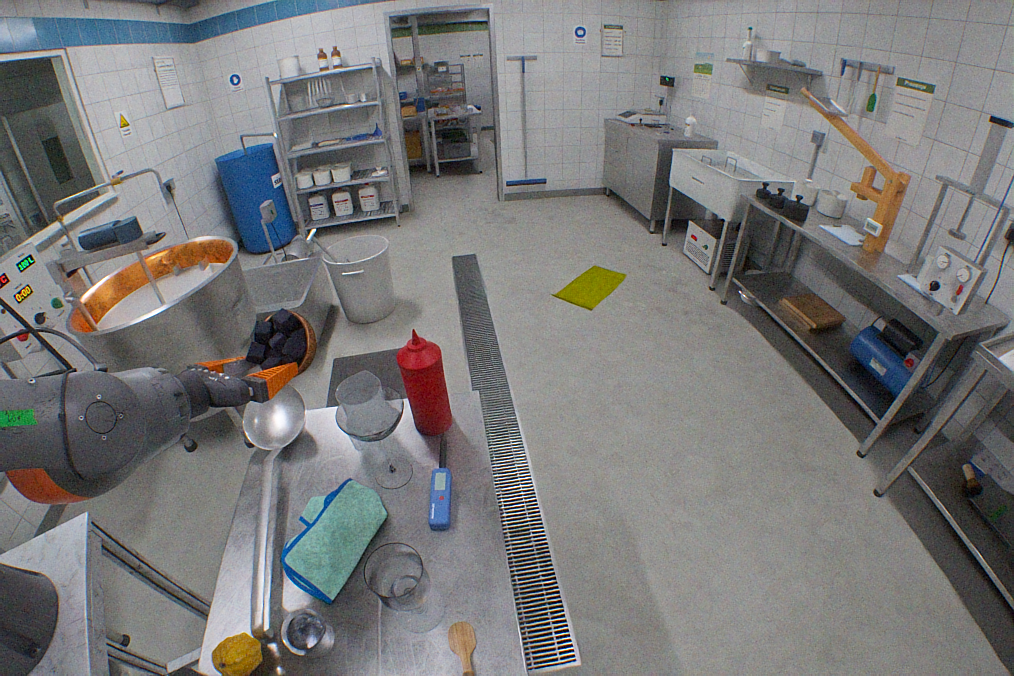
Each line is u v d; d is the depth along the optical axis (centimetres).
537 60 360.0
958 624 88.0
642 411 196.4
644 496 159.1
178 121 284.7
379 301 263.9
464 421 84.0
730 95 280.4
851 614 105.0
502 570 58.7
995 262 114.7
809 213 198.4
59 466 24.2
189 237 308.3
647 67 371.7
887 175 138.4
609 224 385.0
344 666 46.9
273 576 57.6
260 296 281.2
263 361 60.5
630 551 140.7
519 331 254.3
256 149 365.8
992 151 89.0
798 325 207.6
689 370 217.1
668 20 329.8
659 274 303.4
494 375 224.6
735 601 119.3
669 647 110.8
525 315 267.7
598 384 213.6
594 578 133.8
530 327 257.0
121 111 212.3
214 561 139.4
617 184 408.1
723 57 273.8
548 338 247.2
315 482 72.8
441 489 68.5
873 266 147.2
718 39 272.0
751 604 117.2
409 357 70.4
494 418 200.5
